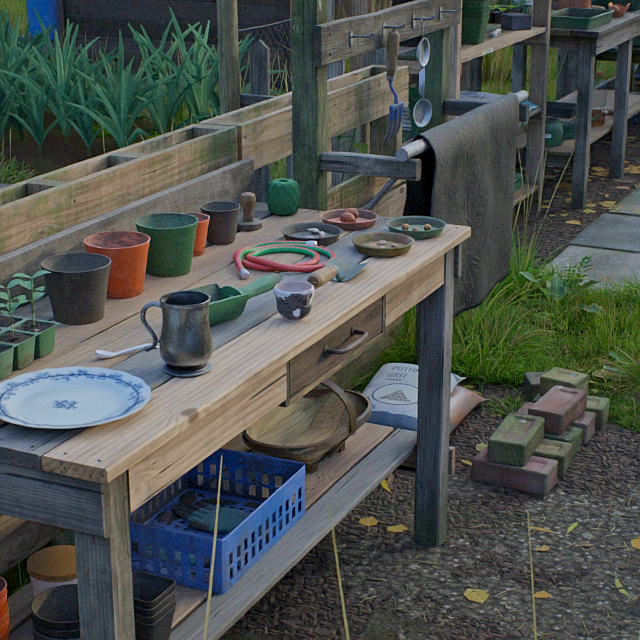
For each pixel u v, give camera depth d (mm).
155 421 2250
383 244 3204
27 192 3057
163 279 2973
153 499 3125
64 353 2550
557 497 3836
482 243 4037
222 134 3568
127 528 2204
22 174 7441
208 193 3401
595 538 3611
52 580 2665
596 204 6908
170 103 7596
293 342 2603
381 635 3172
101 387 2367
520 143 6954
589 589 3364
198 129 3637
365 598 3326
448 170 3716
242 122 3882
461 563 3487
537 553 3535
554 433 4073
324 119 3656
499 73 9895
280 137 3856
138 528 2849
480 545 3576
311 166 3657
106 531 2133
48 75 7715
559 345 4942
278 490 2996
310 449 3253
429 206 3852
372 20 3780
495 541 3596
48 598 2482
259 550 2988
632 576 3425
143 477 2228
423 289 3228
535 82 6594
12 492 2182
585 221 6600
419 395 3463
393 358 4702
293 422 3517
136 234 2908
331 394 3586
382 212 4571
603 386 4532
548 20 6490
